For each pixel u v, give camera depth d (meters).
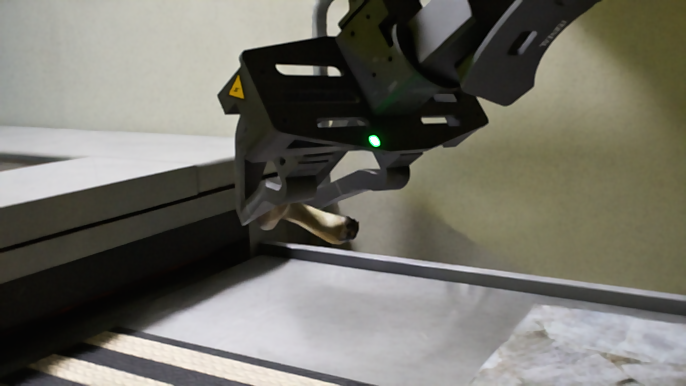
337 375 0.444
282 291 0.601
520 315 0.537
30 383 0.437
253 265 0.675
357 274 0.642
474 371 0.446
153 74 0.874
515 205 0.685
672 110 0.604
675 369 0.440
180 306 0.570
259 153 0.308
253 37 0.794
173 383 0.433
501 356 0.463
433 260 0.737
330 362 0.463
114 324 0.535
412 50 0.320
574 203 0.657
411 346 0.485
